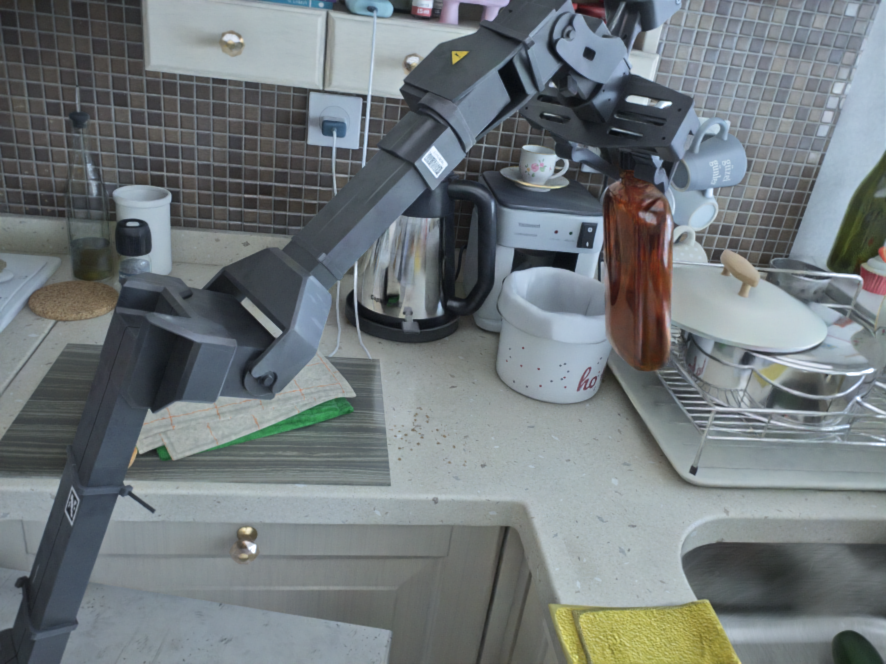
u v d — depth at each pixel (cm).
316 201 126.0
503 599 91.7
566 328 93.2
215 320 44.1
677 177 113.3
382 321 110.4
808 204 138.7
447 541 86.1
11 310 101.9
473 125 49.1
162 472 76.8
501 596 91.4
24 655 46.0
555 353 96.2
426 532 85.1
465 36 50.3
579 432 94.7
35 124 114.8
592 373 99.3
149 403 42.2
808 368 86.6
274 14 93.7
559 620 66.2
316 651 72.4
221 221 125.5
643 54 102.2
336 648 73.0
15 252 121.1
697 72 124.0
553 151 117.0
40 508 73.9
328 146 122.0
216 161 120.8
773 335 88.4
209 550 82.3
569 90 52.5
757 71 125.2
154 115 116.4
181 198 122.9
